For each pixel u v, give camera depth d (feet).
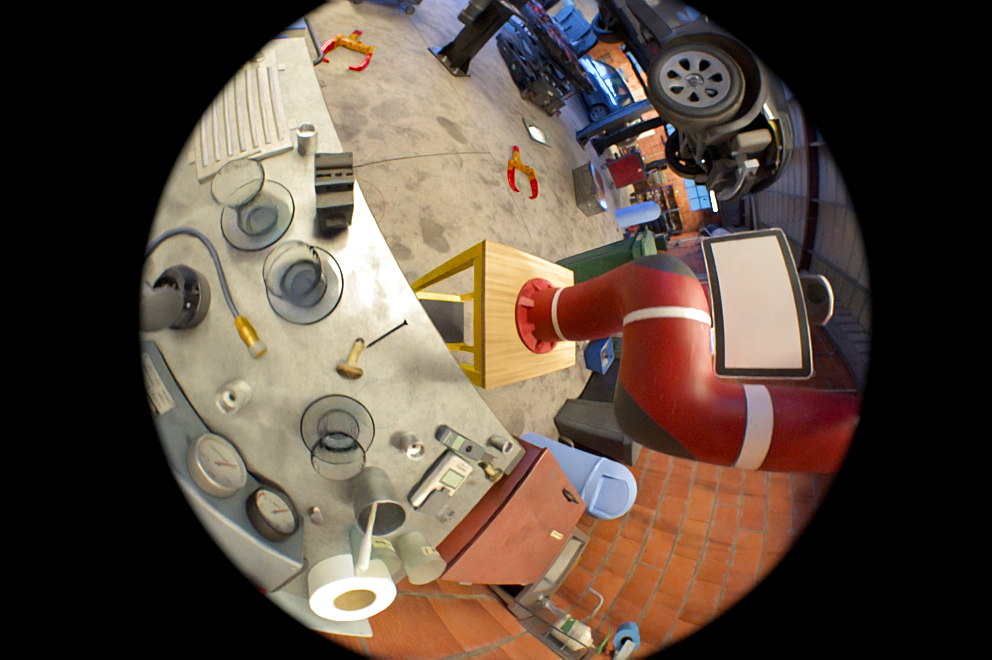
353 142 2.662
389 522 0.613
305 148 0.530
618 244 4.891
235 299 0.433
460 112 4.386
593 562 3.224
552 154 7.769
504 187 5.526
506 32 6.353
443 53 3.586
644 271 0.857
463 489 1.135
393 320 0.942
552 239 7.090
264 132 0.366
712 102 1.913
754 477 2.579
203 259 0.310
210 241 0.324
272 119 0.372
